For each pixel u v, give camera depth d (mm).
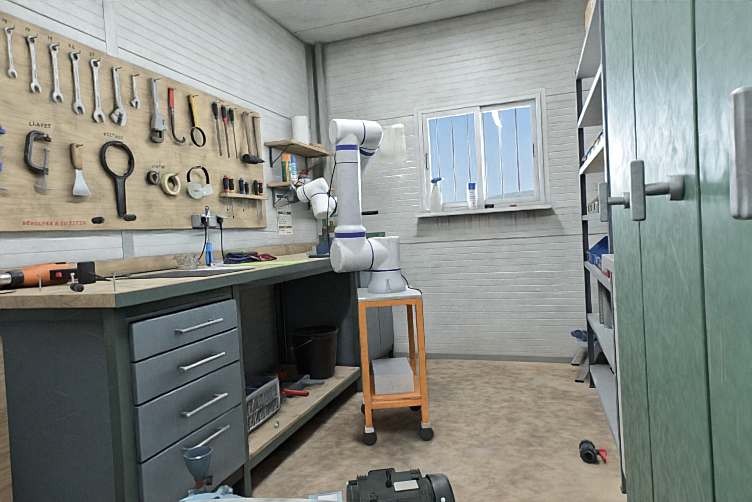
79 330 1437
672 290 575
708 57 424
